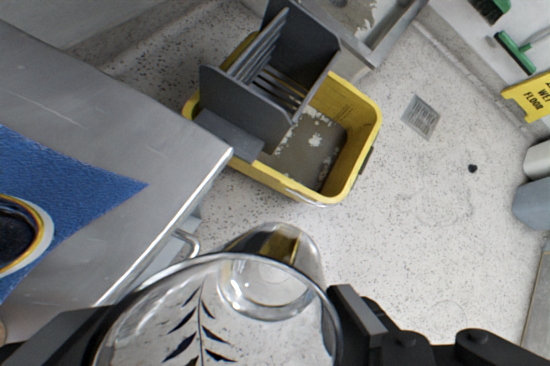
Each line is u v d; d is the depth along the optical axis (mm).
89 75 214
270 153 780
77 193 199
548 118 2005
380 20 1419
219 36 973
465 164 1715
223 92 560
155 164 231
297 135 989
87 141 208
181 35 896
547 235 2077
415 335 76
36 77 198
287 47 748
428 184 1521
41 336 54
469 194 1693
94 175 206
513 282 1796
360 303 92
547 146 1987
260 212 989
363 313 86
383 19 1432
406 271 1347
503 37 1521
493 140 1911
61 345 52
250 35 750
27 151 189
